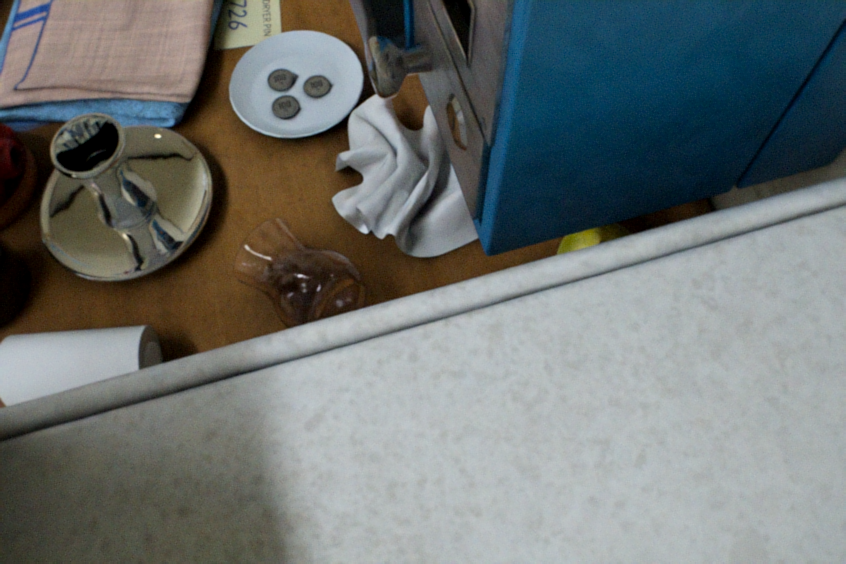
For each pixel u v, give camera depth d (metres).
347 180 0.606
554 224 0.343
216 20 0.664
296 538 0.229
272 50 0.648
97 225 0.577
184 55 0.632
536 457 0.239
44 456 0.239
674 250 0.270
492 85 0.257
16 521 0.231
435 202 0.580
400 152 0.559
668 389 0.247
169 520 0.231
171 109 0.610
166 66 0.629
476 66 0.270
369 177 0.590
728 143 0.320
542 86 0.245
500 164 0.285
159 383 0.250
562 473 0.237
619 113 0.273
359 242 0.584
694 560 0.225
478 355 0.252
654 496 0.233
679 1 0.225
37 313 0.562
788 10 0.244
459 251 0.580
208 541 0.229
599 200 0.334
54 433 0.242
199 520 0.231
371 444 0.241
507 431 0.242
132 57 0.634
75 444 0.241
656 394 0.246
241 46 0.661
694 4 0.228
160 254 0.564
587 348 0.253
